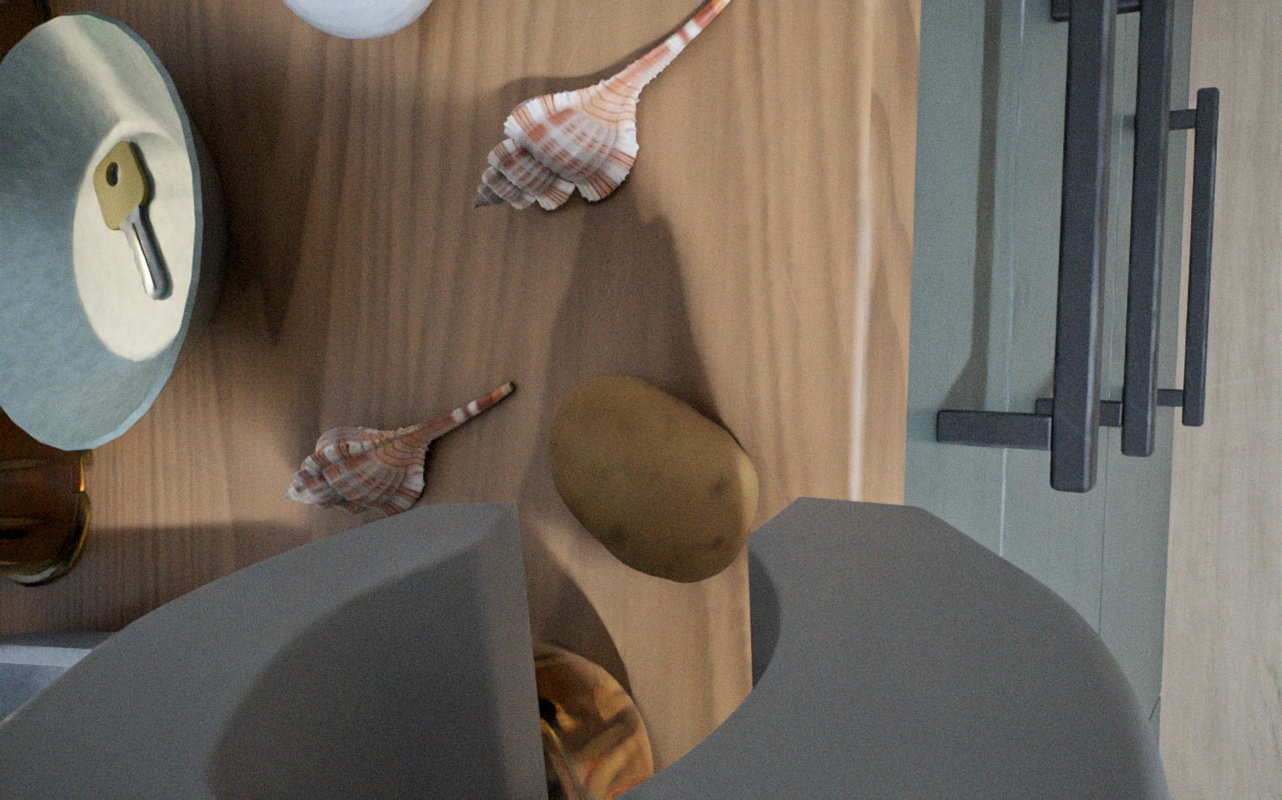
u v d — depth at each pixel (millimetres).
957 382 331
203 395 318
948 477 327
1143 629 776
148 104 311
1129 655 715
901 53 219
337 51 284
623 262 238
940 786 59
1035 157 409
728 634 227
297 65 292
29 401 323
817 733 65
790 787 60
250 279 305
